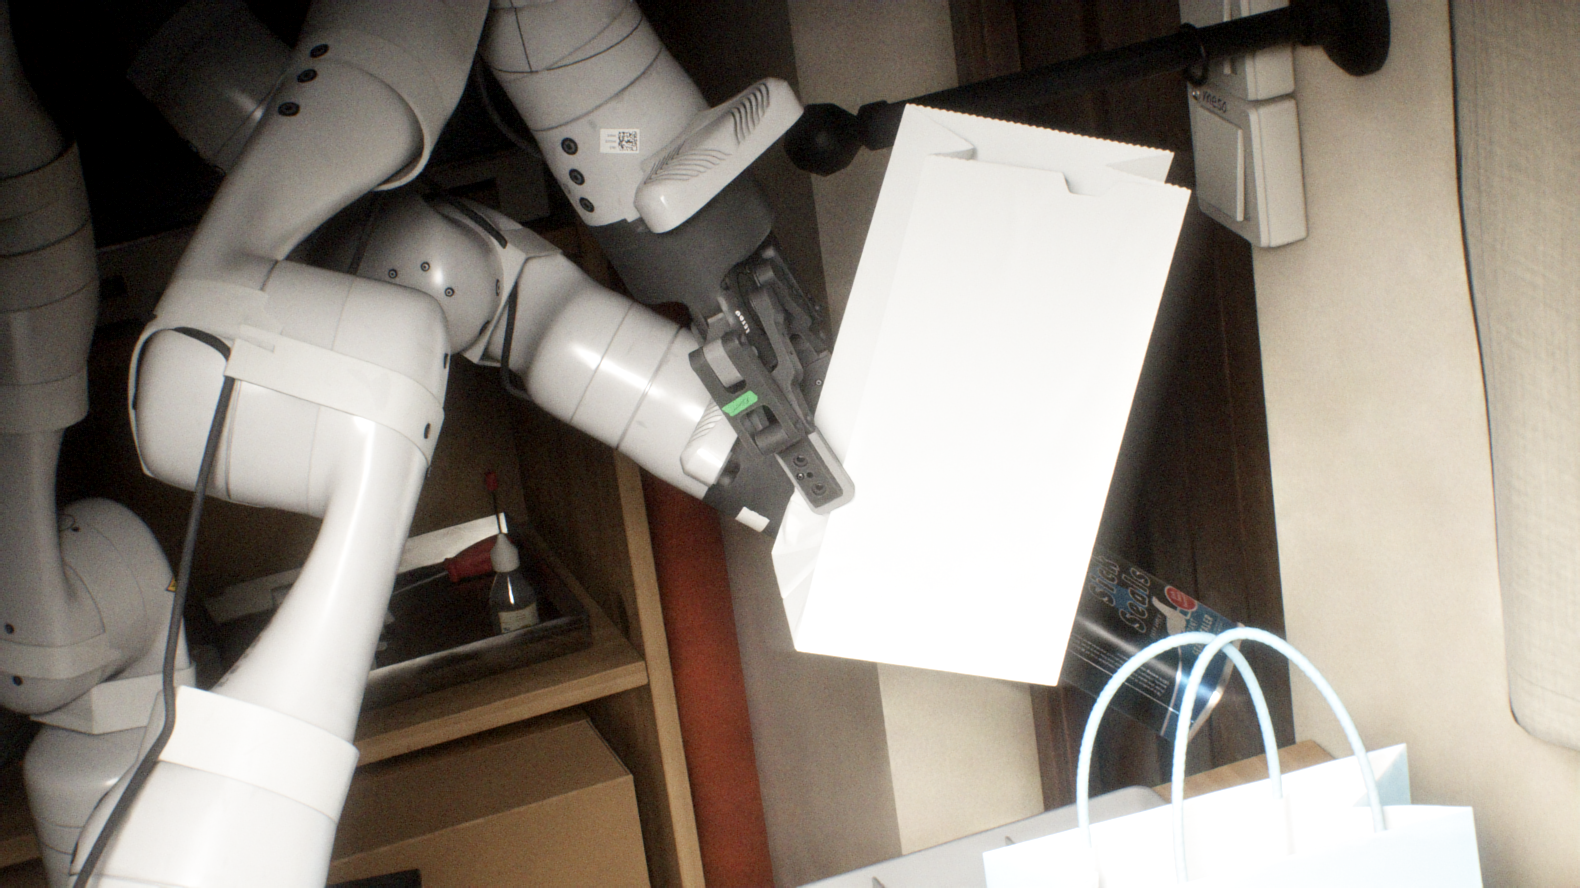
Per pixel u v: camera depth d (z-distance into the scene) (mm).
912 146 1755
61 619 2046
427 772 3331
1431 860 1712
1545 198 1725
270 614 3392
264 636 1432
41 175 1955
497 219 1971
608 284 3098
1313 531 2320
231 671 1431
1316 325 2242
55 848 2129
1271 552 2856
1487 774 2177
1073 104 2980
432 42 1573
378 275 1910
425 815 3260
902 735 3271
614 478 3166
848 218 3098
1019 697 3300
